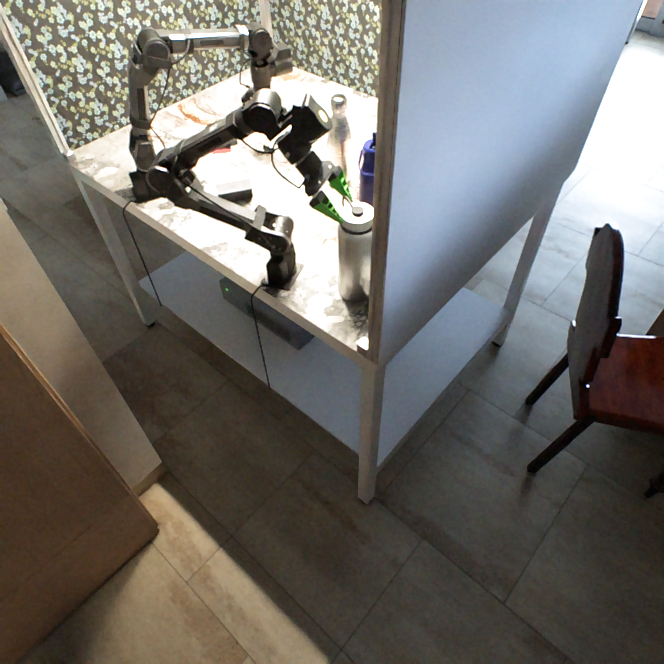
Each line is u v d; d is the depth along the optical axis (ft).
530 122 3.580
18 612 4.614
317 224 4.765
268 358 6.288
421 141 2.555
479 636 5.017
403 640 5.008
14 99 12.446
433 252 3.411
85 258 8.725
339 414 5.752
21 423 3.579
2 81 12.642
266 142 5.716
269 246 3.919
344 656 4.938
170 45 4.413
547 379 6.197
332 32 6.188
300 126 3.284
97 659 4.992
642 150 10.346
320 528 5.705
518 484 5.973
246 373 7.092
